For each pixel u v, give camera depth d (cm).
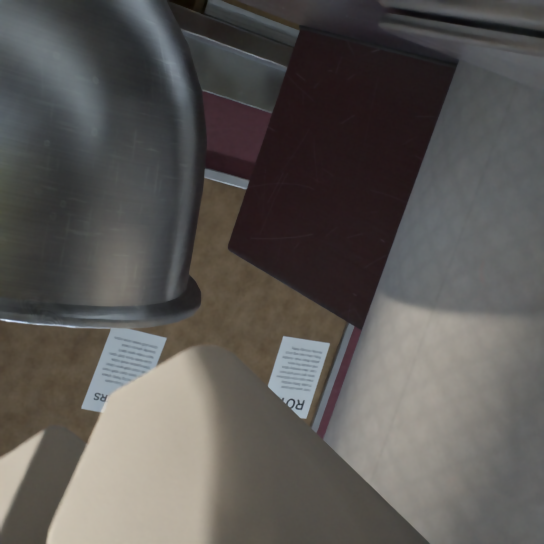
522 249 36.2
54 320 31.3
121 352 285.0
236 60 276.2
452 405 37.1
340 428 40.9
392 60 67.1
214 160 283.8
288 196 72.8
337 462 13.6
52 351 276.3
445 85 63.1
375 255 65.0
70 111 31.2
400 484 37.9
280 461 11.0
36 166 30.6
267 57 230.6
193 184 37.3
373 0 44.1
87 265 32.5
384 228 64.8
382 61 67.8
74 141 31.4
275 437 11.5
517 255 36.2
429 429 37.5
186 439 11.4
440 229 38.3
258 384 13.0
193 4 225.1
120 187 33.0
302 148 72.6
